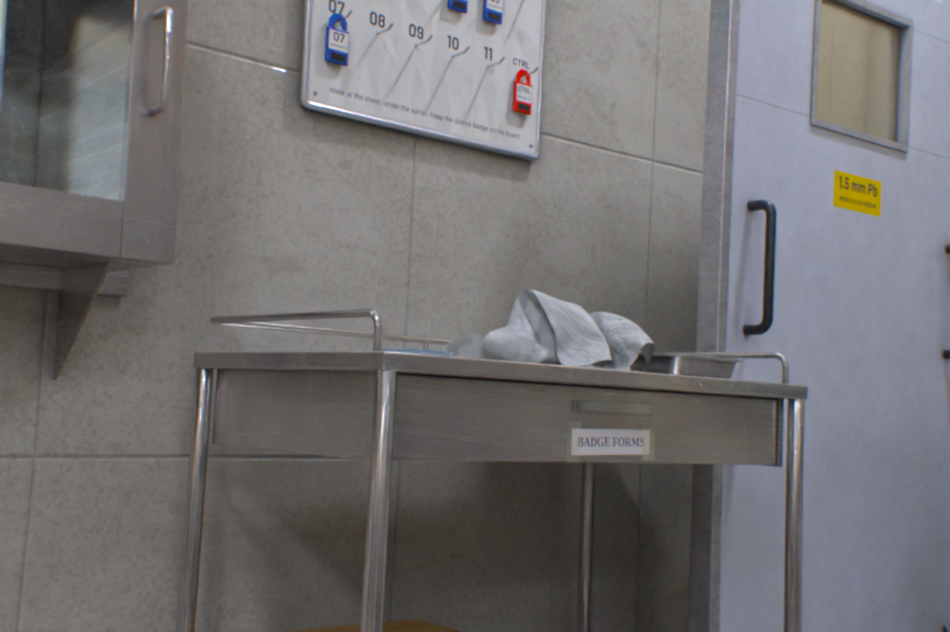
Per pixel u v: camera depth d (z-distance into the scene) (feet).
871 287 7.772
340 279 6.304
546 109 7.305
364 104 6.378
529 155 7.125
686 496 8.046
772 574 7.026
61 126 5.916
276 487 6.026
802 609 7.198
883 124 9.426
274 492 6.018
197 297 5.776
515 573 7.043
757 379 6.995
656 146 7.945
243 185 5.952
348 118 6.366
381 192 6.491
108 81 5.516
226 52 5.916
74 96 5.816
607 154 7.642
